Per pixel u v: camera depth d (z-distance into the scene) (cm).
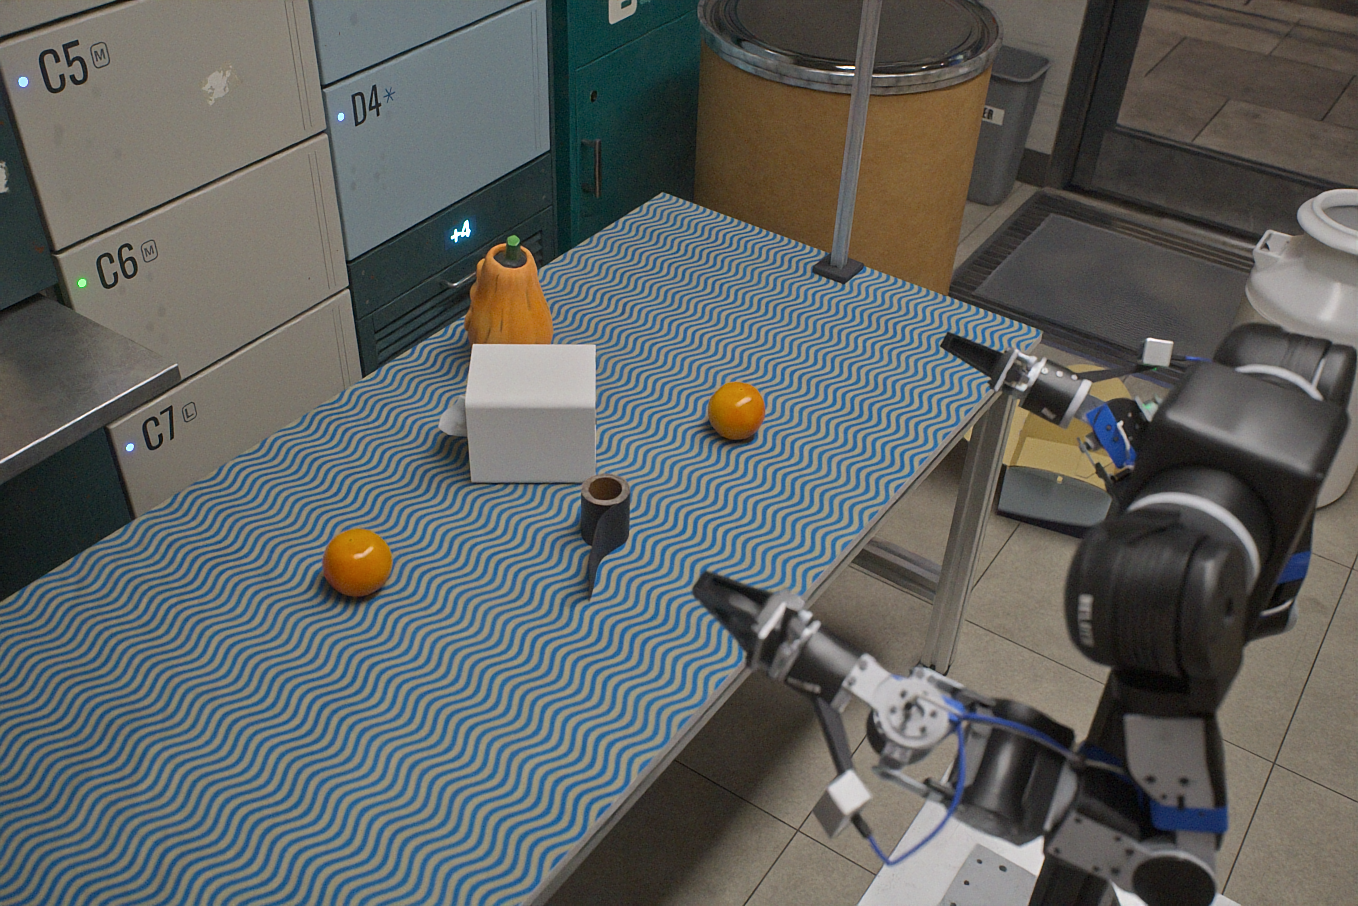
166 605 145.8
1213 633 85.2
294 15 196.3
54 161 172.5
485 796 127.5
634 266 206.8
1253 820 218.4
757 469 168.4
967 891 150.5
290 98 201.6
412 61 220.7
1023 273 353.5
